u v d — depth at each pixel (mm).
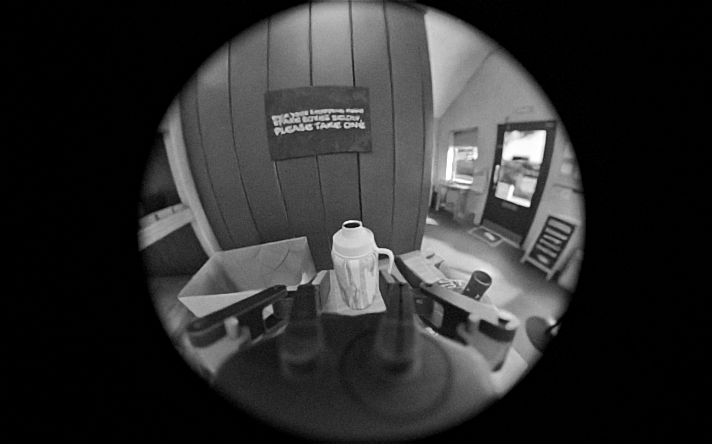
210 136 220
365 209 441
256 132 264
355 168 379
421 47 240
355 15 165
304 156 329
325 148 331
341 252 265
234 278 289
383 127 346
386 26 198
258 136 270
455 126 2341
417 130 371
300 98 257
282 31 151
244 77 186
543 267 894
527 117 954
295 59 204
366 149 359
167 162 175
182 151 188
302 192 367
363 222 459
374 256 282
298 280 362
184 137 185
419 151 403
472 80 1496
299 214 391
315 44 195
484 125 1698
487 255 1493
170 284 254
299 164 334
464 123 2096
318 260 476
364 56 238
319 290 86
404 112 337
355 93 283
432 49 1133
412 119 352
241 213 335
